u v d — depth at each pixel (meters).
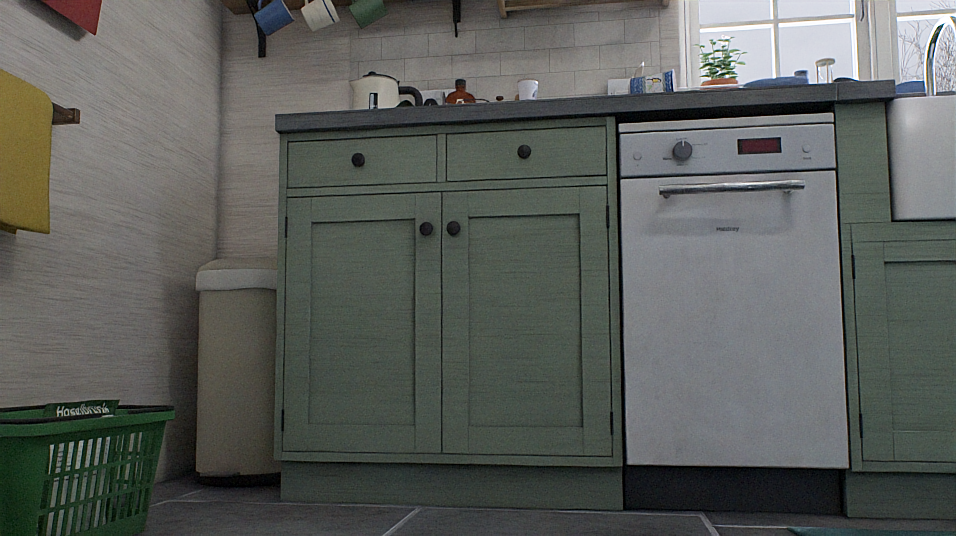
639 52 2.402
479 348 1.814
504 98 2.459
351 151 1.899
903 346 1.666
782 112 1.780
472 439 1.790
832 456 1.650
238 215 2.581
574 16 2.446
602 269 1.776
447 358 1.816
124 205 2.075
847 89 1.698
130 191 2.103
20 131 1.559
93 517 1.394
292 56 2.599
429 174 1.862
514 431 1.776
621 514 1.723
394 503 1.851
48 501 1.278
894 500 1.675
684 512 1.746
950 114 1.664
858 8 2.588
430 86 2.503
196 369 2.434
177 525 1.616
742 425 1.685
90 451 1.490
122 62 2.077
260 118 2.598
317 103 2.570
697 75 2.655
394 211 1.868
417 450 1.808
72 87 1.875
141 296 2.145
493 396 1.799
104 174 1.992
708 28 2.671
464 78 2.487
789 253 1.700
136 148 2.134
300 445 1.855
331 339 1.874
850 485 1.692
